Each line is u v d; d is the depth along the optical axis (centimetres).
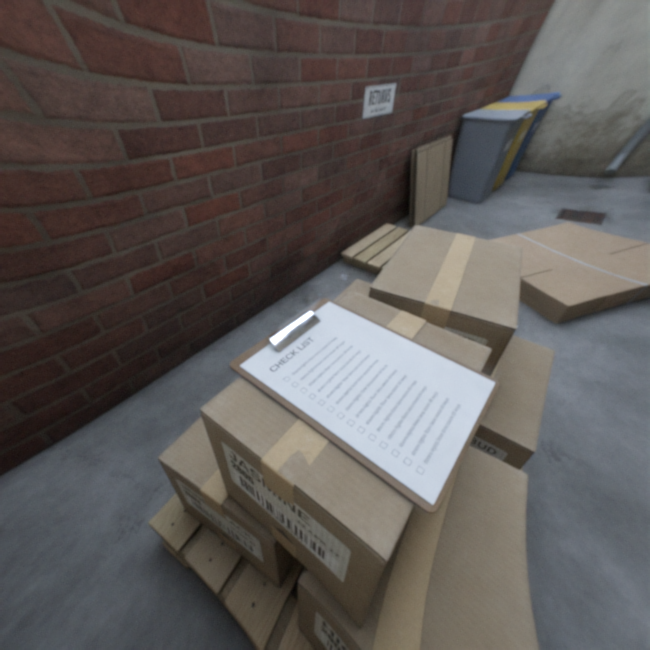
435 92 210.6
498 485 60.5
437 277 69.5
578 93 324.3
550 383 128.9
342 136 152.5
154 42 83.7
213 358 132.2
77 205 81.9
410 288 66.1
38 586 81.6
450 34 196.8
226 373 126.4
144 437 105.0
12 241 77.0
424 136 223.9
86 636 75.8
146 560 81.9
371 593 37.0
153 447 102.6
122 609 77.2
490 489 59.9
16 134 72.9
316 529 37.8
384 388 45.2
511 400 75.3
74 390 100.0
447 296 64.2
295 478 35.9
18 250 78.1
